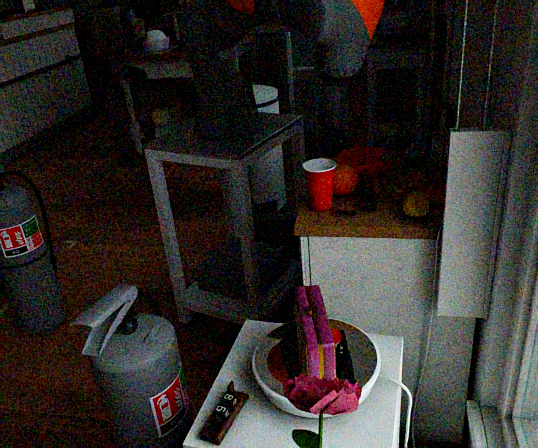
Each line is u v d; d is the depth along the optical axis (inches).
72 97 202.30
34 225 83.02
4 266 82.43
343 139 133.80
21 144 174.83
